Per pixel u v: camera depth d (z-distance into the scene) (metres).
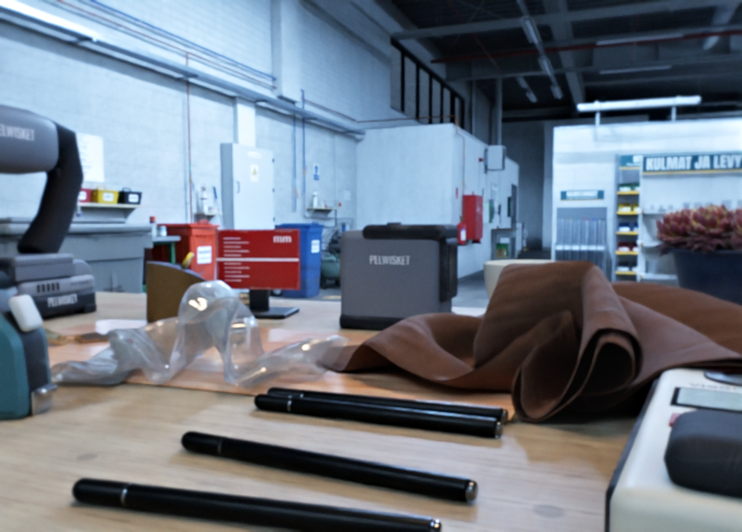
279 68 8.886
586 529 0.221
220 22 7.749
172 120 6.958
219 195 7.823
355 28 11.729
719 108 23.088
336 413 0.344
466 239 12.556
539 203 25.558
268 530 0.221
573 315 0.394
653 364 0.349
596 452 0.295
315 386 0.412
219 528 0.223
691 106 23.370
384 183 11.729
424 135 11.396
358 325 0.638
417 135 11.441
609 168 9.342
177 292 0.673
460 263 12.114
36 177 5.340
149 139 6.622
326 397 0.365
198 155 7.408
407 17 14.543
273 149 9.030
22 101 5.195
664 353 0.351
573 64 16.345
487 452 0.296
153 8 6.628
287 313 0.724
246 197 8.078
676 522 0.175
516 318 0.405
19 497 0.249
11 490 0.255
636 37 11.714
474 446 0.304
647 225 6.643
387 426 0.334
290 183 9.530
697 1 10.827
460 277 12.145
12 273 0.670
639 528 0.180
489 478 0.265
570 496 0.248
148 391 0.407
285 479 0.265
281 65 8.871
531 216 25.706
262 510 0.221
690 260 0.584
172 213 6.998
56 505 0.241
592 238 9.481
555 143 9.580
